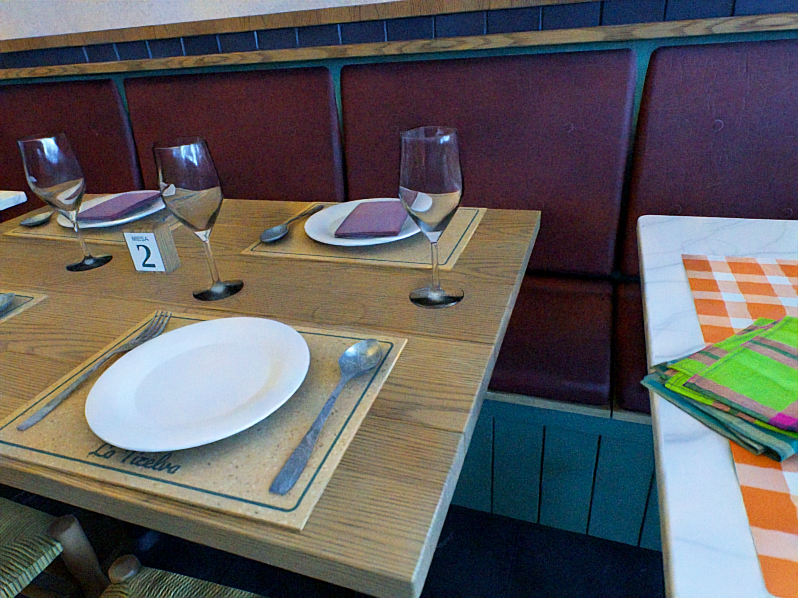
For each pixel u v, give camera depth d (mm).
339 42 1289
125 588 686
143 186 1643
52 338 653
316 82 1312
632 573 1113
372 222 833
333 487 411
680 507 369
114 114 1559
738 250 711
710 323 563
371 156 1333
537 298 1212
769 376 461
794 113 1011
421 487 404
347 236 811
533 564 1149
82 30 1532
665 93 1070
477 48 1123
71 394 539
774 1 985
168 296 730
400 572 344
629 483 1018
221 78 1398
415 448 440
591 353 1011
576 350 1024
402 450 440
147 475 432
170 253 794
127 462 447
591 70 1100
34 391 557
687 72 1045
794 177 1047
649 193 1147
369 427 467
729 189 1093
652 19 1060
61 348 630
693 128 1076
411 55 1215
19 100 1665
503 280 691
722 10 1016
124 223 1015
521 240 799
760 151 1051
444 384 511
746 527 352
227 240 902
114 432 454
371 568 349
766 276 641
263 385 509
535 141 1188
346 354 543
